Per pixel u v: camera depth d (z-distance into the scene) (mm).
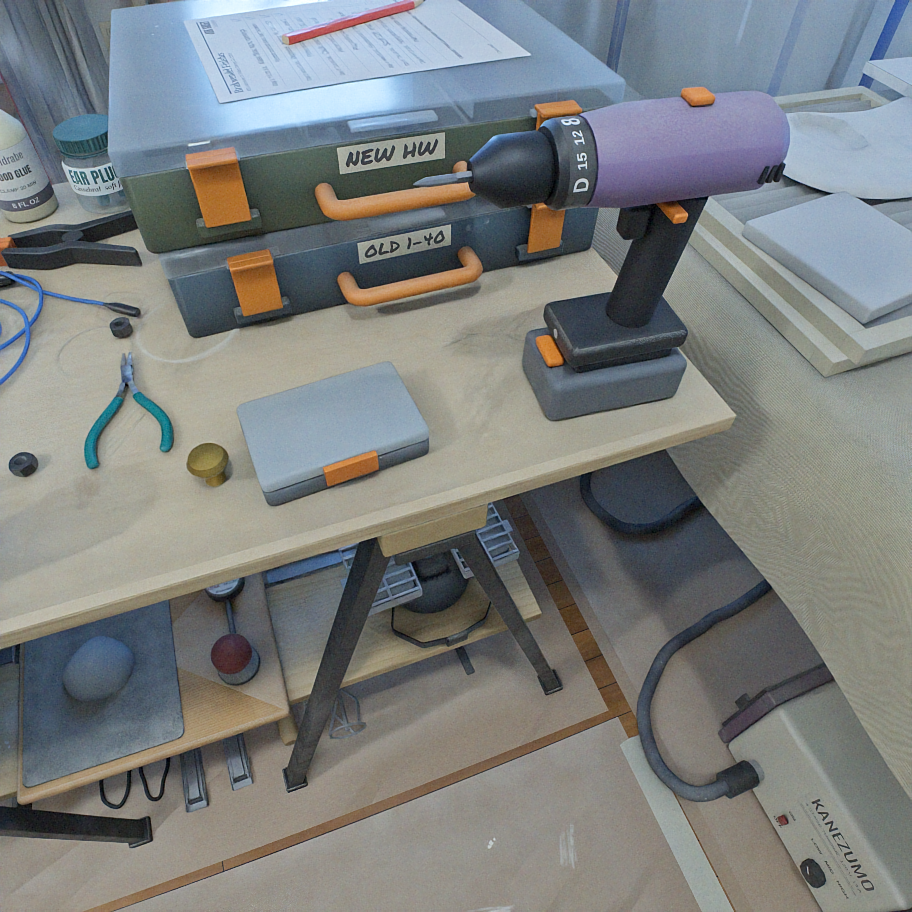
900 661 554
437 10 639
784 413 625
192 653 908
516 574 1020
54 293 611
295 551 453
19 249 632
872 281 624
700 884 988
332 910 959
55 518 460
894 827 835
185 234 509
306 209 529
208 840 1014
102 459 495
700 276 720
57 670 884
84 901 953
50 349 572
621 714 1158
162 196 480
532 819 1046
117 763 813
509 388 552
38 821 825
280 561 456
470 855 1012
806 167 780
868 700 597
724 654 1230
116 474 486
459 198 524
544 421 529
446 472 494
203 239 518
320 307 608
